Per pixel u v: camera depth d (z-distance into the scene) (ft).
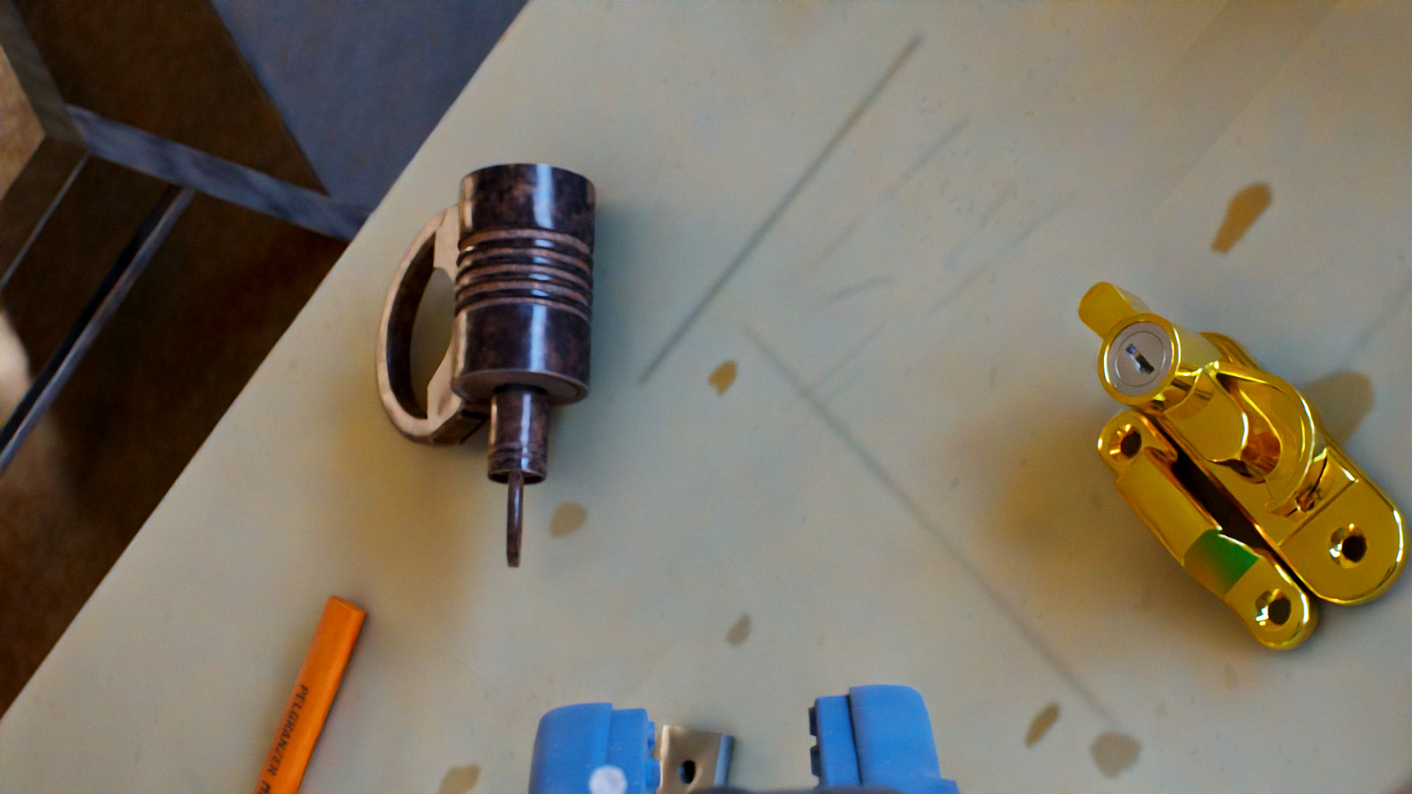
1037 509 1.686
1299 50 1.625
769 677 1.818
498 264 1.961
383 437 2.192
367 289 2.256
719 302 1.941
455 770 2.029
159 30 6.913
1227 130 1.650
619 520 1.963
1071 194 1.727
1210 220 1.643
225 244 6.452
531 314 1.944
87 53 7.156
